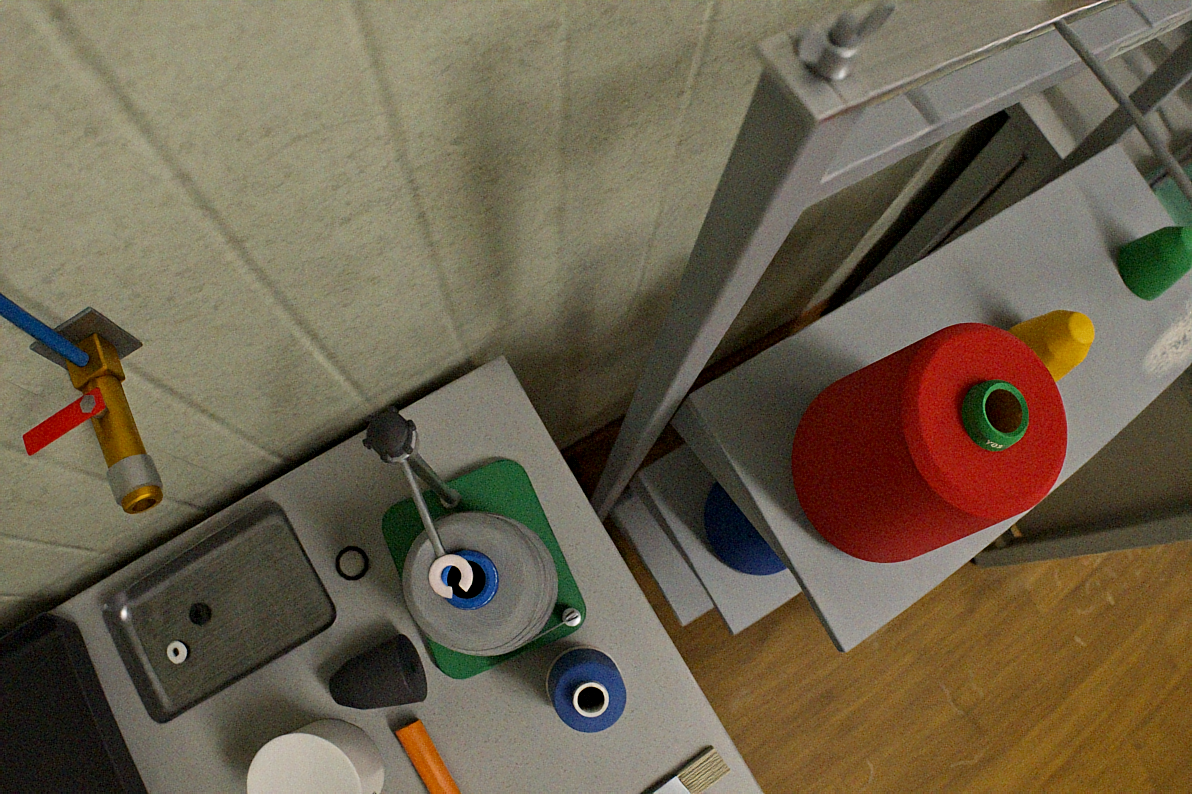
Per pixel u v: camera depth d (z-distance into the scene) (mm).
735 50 438
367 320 511
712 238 296
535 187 472
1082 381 533
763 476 504
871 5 200
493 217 479
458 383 657
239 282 383
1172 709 1356
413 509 612
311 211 366
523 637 511
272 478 685
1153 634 1400
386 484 632
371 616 604
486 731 584
